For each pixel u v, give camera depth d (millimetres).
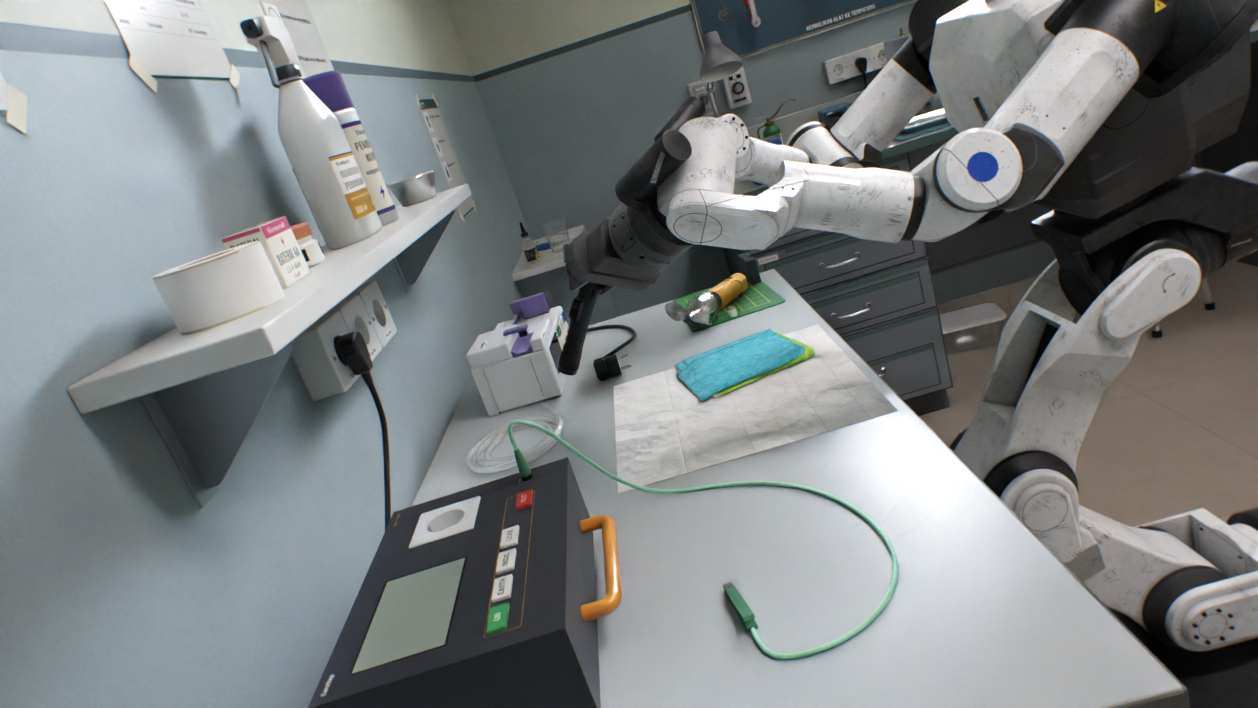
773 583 698
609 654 677
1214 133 997
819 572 693
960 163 744
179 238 757
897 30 2864
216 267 621
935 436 842
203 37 925
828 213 784
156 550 604
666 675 633
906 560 673
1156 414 2228
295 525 804
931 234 789
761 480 866
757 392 1082
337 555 868
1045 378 1114
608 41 2841
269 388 652
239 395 653
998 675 538
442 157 1962
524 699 596
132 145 729
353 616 686
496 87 2877
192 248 773
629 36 2839
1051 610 577
